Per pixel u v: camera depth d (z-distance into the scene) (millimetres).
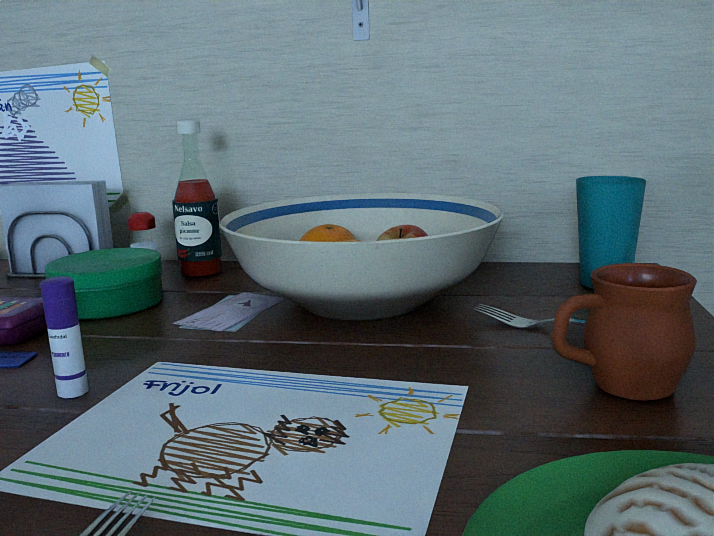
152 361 621
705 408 490
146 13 945
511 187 923
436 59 898
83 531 364
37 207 923
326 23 910
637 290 477
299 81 934
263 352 634
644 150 884
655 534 270
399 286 644
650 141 880
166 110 975
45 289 524
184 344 662
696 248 903
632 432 461
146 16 946
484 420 488
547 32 868
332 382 562
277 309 762
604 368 507
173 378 580
